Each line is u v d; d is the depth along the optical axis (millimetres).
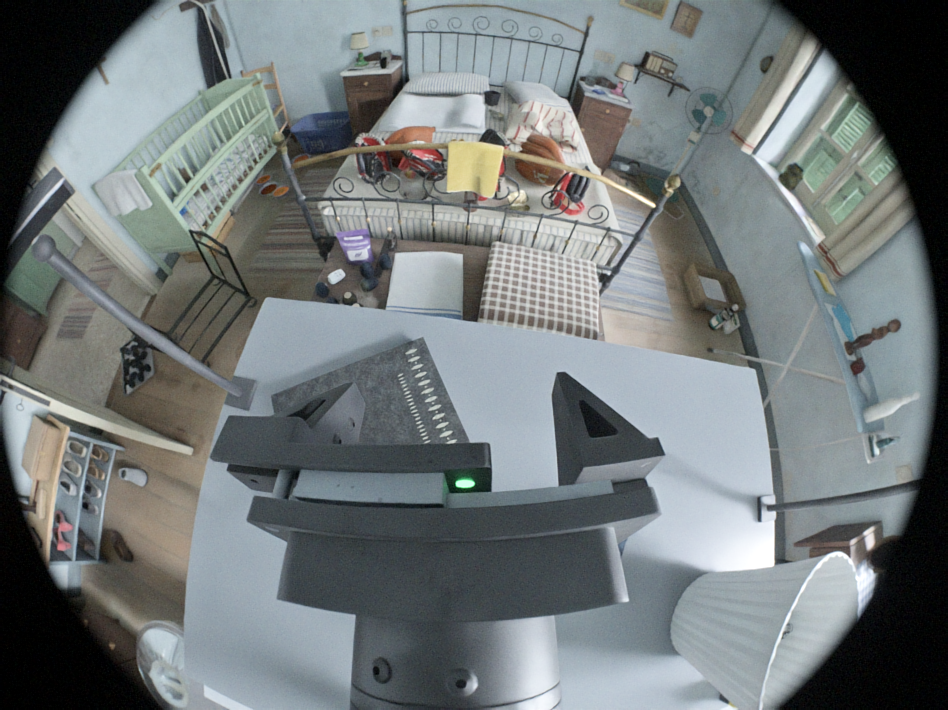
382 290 1036
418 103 1616
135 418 1237
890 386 629
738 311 1744
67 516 699
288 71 1823
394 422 493
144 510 1036
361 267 1003
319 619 356
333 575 56
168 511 1067
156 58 865
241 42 1456
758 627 195
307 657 322
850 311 887
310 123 2278
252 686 273
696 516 457
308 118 2230
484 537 59
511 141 1503
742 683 160
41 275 1280
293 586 53
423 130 1215
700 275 1906
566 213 1188
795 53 722
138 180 912
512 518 62
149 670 384
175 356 325
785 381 1344
